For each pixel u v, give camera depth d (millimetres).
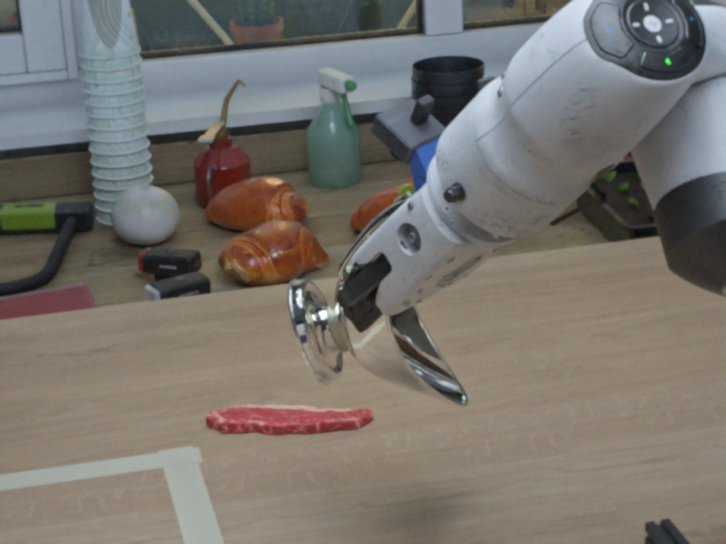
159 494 1431
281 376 1637
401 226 1140
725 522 1346
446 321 1741
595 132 1006
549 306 1764
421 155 1153
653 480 1414
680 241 1036
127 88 2290
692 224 1028
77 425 1559
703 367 1611
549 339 1687
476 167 1070
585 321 1724
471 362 1646
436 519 1371
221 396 1602
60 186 2476
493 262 1886
